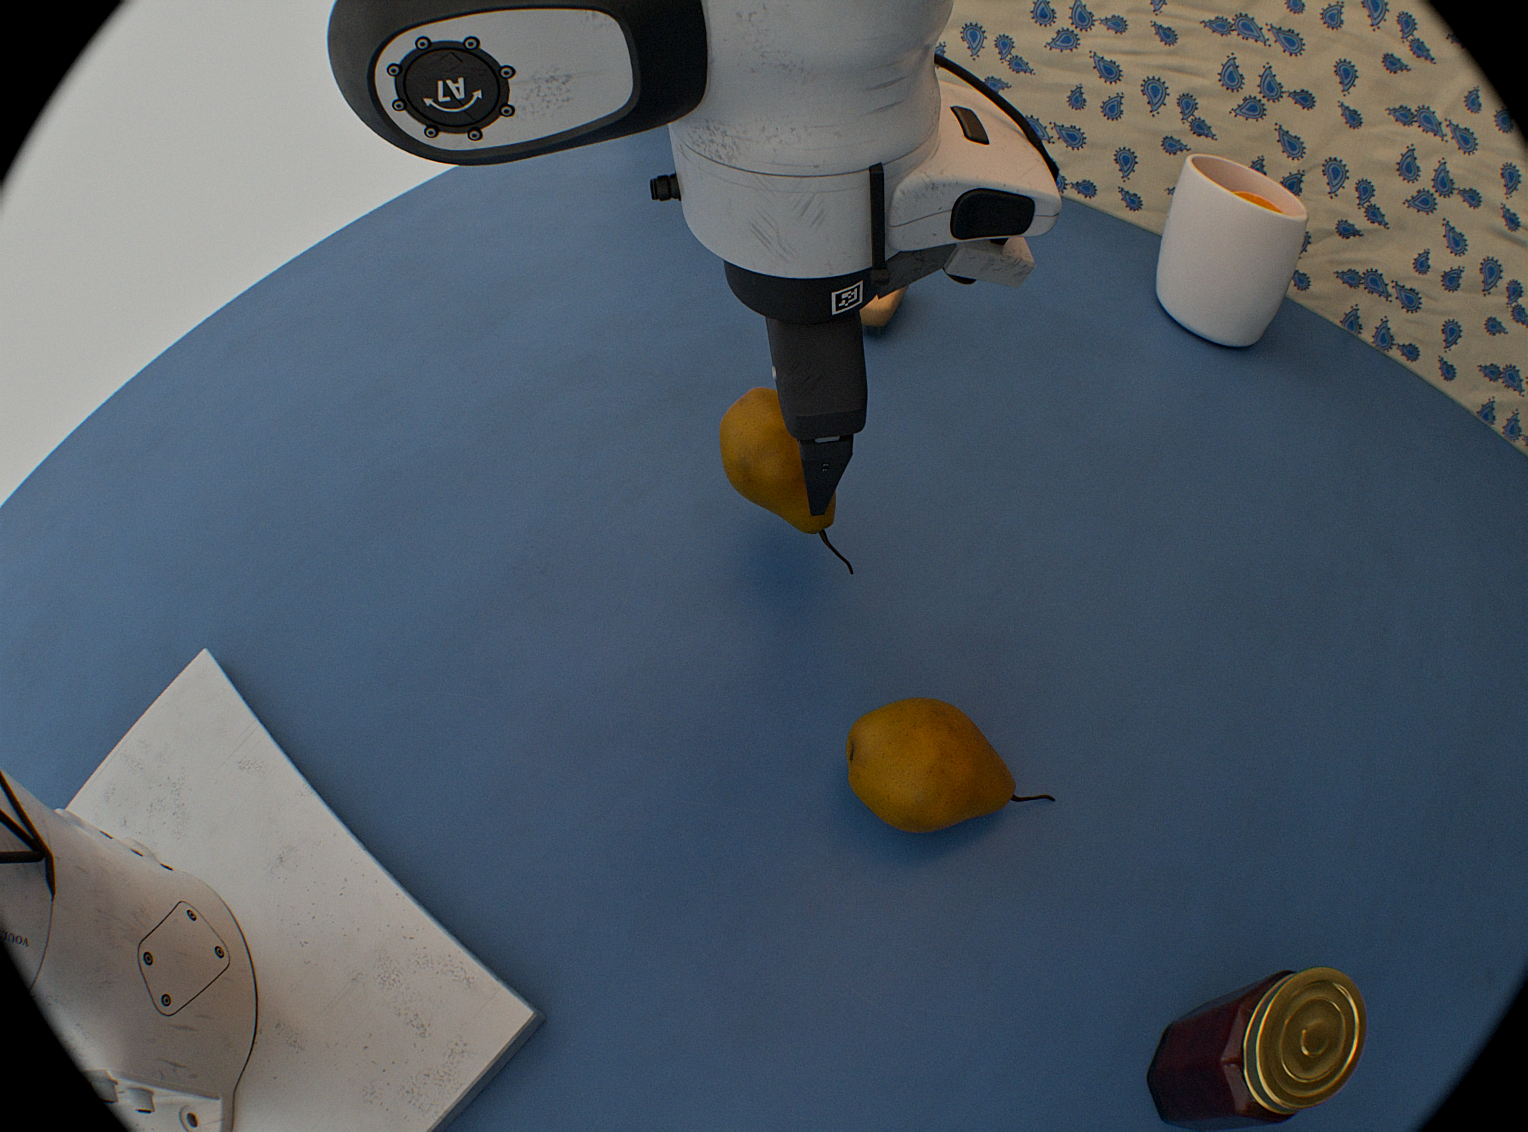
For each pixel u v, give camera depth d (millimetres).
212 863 316
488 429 557
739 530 495
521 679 424
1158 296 682
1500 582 473
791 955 331
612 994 316
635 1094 285
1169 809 373
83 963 170
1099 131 766
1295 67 553
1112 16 649
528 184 856
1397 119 505
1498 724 384
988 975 322
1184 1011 299
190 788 343
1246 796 374
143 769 345
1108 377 610
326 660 426
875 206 217
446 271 719
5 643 410
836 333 290
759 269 247
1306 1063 198
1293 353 667
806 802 382
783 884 354
